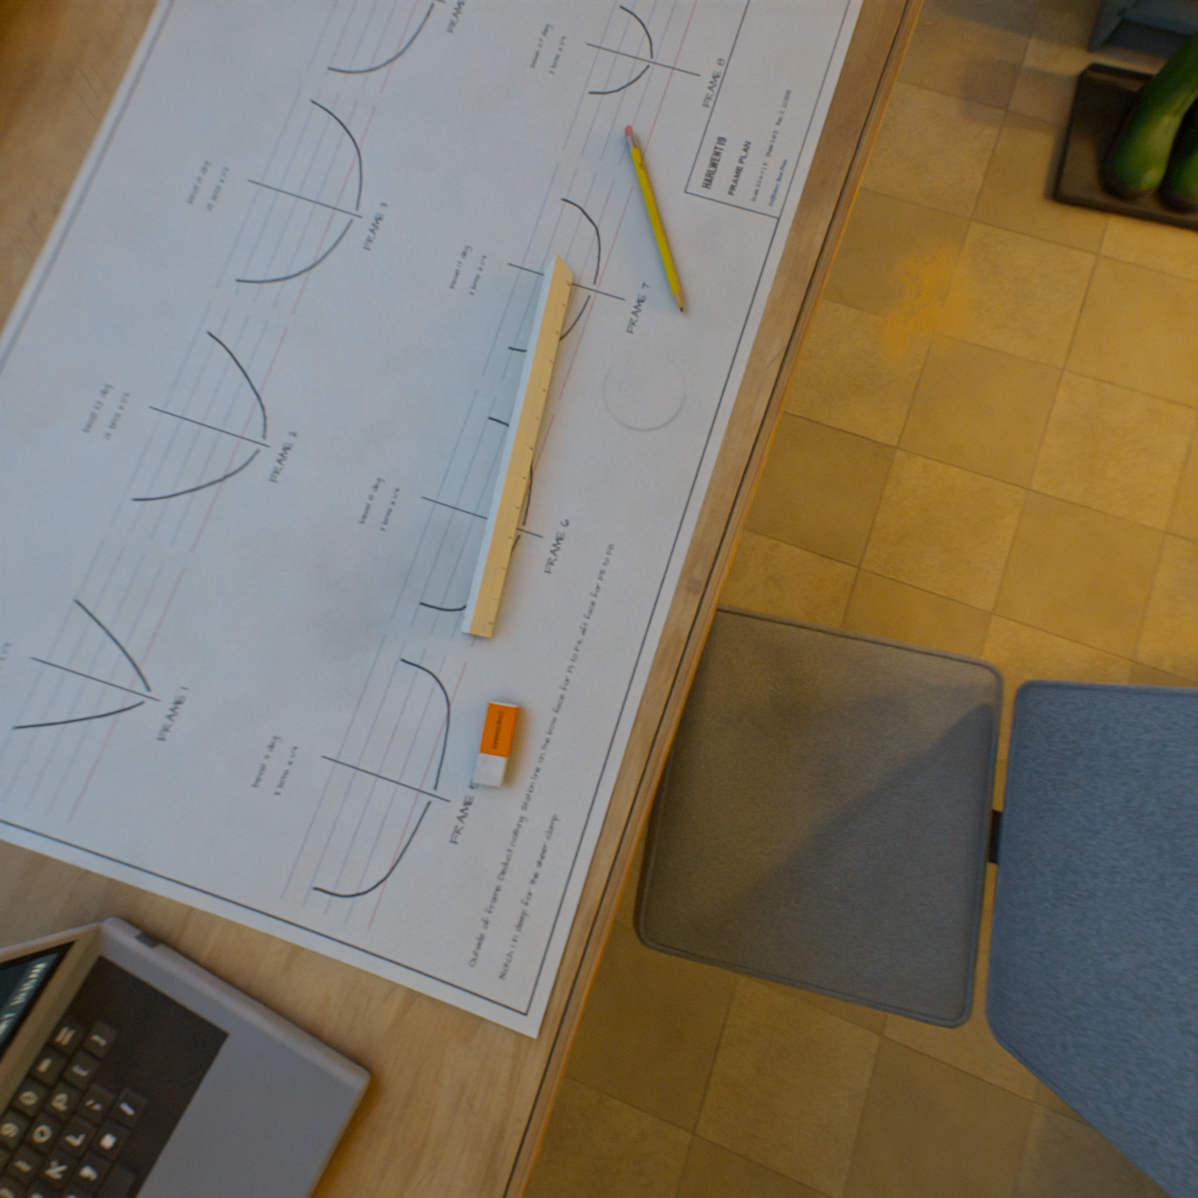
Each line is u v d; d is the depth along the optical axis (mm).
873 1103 1043
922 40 1322
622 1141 1044
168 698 405
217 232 452
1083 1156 1026
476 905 381
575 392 428
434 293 441
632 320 435
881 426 1207
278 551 417
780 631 702
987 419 1203
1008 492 1182
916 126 1295
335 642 408
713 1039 1061
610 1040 1065
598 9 470
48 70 474
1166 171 1257
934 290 1244
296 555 417
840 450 1202
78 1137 355
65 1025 363
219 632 411
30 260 452
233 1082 358
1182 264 1237
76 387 438
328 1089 356
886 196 1275
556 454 422
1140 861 498
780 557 1176
